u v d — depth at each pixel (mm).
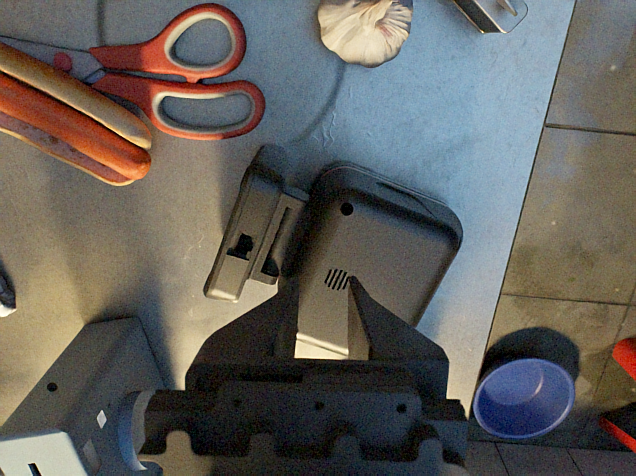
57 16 296
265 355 141
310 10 296
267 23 298
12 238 349
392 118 320
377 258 285
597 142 1088
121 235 349
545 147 1091
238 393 123
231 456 122
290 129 322
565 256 1191
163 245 352
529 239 1173
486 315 376
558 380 1275
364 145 327
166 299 368
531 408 1332
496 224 349
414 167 333
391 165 332
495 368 1238
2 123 292
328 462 122
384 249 283
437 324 379
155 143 325
